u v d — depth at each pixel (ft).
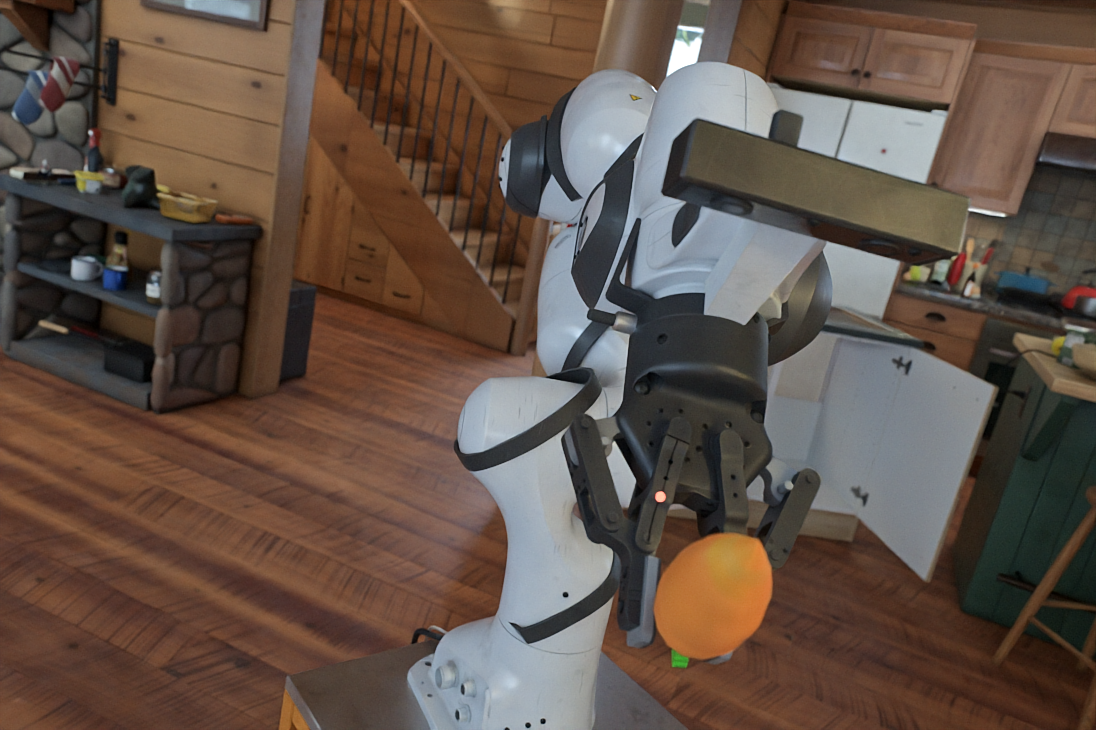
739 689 7.487
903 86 14.305
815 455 12.389
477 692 2.778
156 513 8.345
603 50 9.010
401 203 17.302
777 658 8.100
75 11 11.552
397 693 3.027
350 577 7.930
